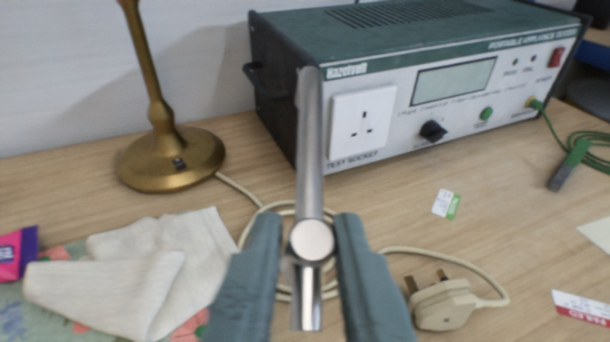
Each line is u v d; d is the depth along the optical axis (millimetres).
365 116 396
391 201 421
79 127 514
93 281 300
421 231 384
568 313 310
